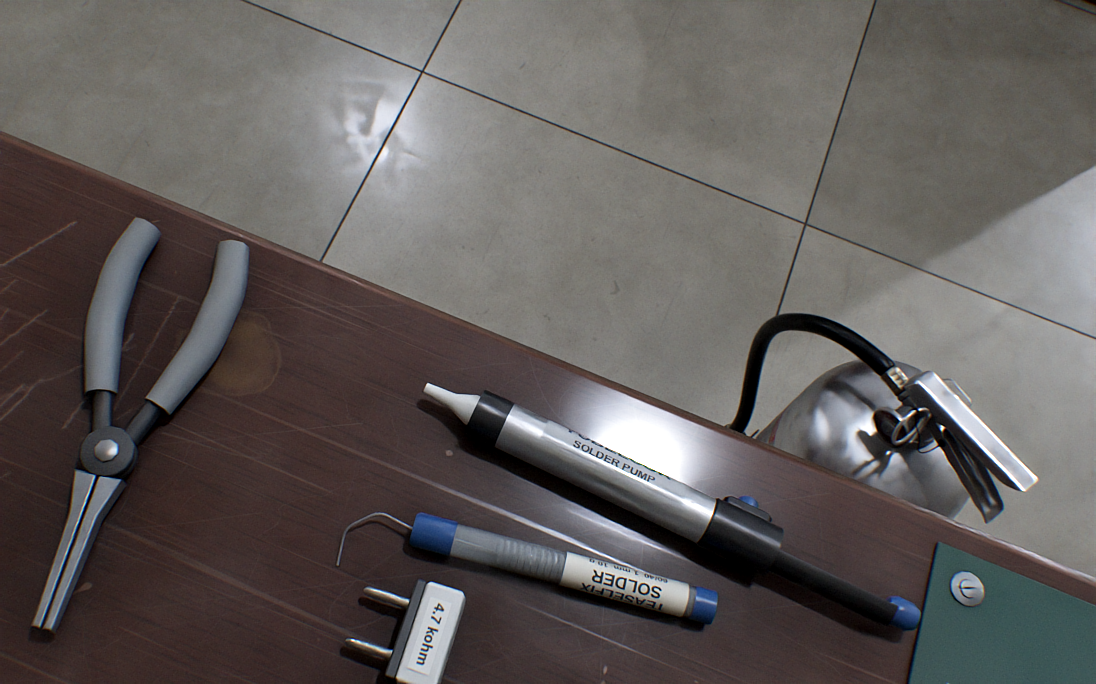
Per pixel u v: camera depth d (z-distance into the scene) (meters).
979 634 0.423
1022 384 1.488
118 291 0.426
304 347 0.440
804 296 1.502
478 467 0.428
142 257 0.437
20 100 1.477
